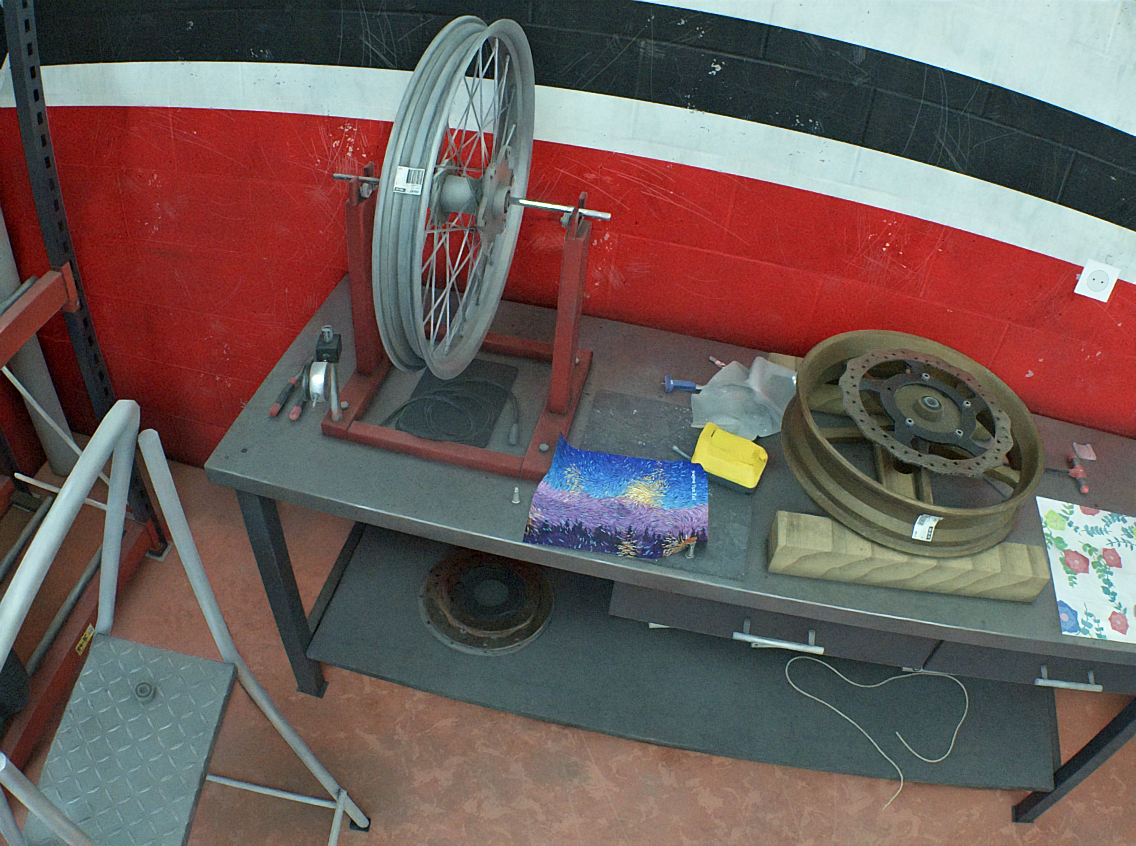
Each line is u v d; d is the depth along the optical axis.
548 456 1.389
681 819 1.747
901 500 1.184
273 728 1.804
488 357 1.613
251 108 1.564
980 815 1.759
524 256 1.692
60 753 1.006
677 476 1.421
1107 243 1.378
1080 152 1.280
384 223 1.011
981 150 1.337
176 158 1.674
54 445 2.195
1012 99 1.257
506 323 1.699
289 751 1.766
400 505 1.319
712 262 1.617
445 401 1.494
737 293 1.651
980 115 1.294
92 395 1.727
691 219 1.565
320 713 1.854
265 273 1.846
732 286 1.643
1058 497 1.472
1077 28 1.132
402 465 1.384
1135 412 1.604
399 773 1.767
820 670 1.848
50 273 1.482
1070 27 1.136
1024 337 1.561
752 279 1.623
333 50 1.454
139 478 1.955
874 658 1.364
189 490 2.314
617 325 1.729
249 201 1.721
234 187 1.702
